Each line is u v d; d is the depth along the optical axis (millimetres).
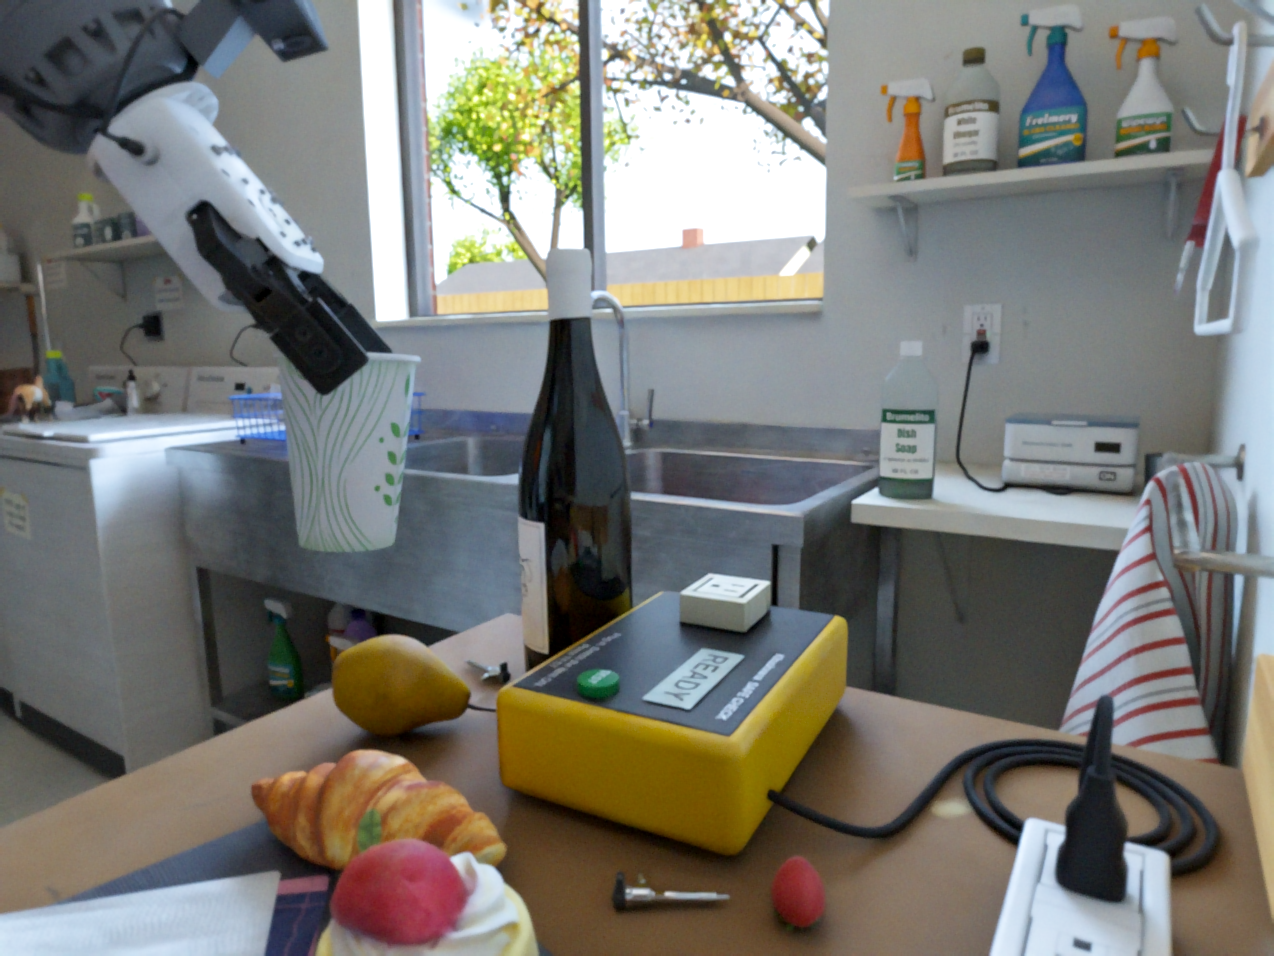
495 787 441
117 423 2301
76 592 2068
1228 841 380
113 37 376
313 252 465
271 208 426
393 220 2463
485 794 434
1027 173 1322
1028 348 1503
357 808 359
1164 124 1255
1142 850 323
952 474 1446
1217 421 1240
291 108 2516
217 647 2238
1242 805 409
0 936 319
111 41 377
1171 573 819
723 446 1857
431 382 2355
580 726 396
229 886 351
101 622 2014
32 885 360
